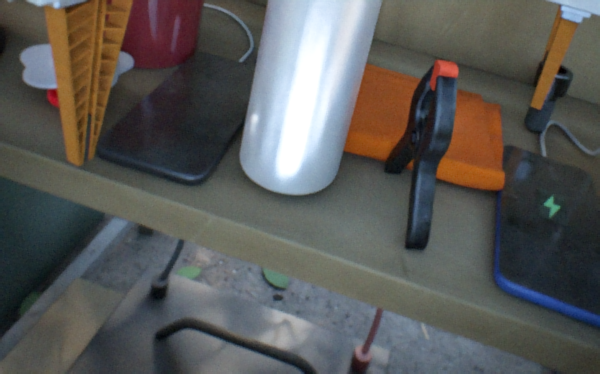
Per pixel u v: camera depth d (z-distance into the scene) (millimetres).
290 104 328
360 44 327
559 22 431
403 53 603
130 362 617
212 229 331
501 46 594
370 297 324
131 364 616
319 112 331
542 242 360
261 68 336
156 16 443
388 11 607
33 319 876
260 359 654
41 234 1024
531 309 319
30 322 871
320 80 323
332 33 313
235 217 332
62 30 286
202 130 386
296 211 348
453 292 317
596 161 487
